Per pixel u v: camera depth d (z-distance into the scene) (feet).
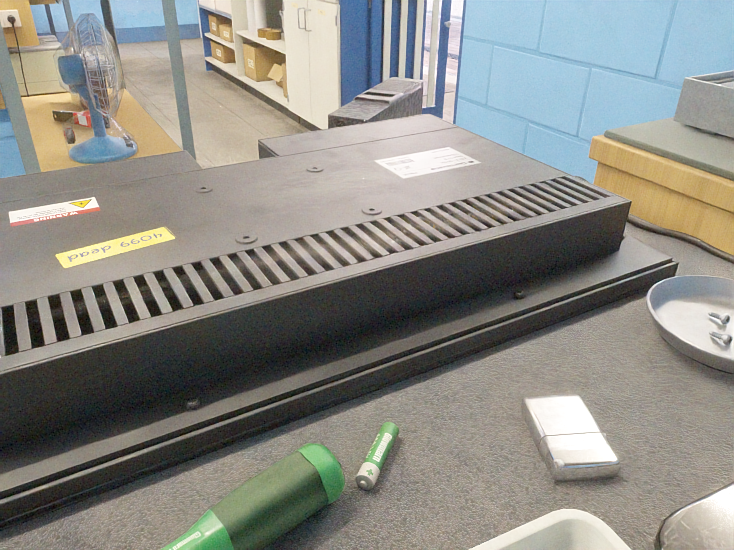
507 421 1.177
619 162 2.139
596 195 1.611
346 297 1.241
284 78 12.171
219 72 15.789
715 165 1.879
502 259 1.431
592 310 1.520
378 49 9.681
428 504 1.006
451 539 0.949
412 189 1.630
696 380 1.289
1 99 5.210
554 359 1.347
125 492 1.021
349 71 9.717
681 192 1.960
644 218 2.120
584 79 5.338
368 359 1.232
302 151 1.884
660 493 1.031
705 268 1.714
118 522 0.970
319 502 0.940
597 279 1.522
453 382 1.275
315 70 10.315
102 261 1.268
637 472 1.070
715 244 1.915
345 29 9.366
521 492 1.030
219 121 12.127
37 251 1.301
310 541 0.944
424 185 1.656
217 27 15.055
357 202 1.550
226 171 1.727
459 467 1.076
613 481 1.052
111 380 1.057
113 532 0.954
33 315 1.304
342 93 9.830
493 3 6.082
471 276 1.404
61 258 1.275
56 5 18.389
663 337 1.363
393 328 1.327
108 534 0.951
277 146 1.923
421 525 0.971
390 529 0.964
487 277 1.434
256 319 1.153
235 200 1.551
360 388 1.221
